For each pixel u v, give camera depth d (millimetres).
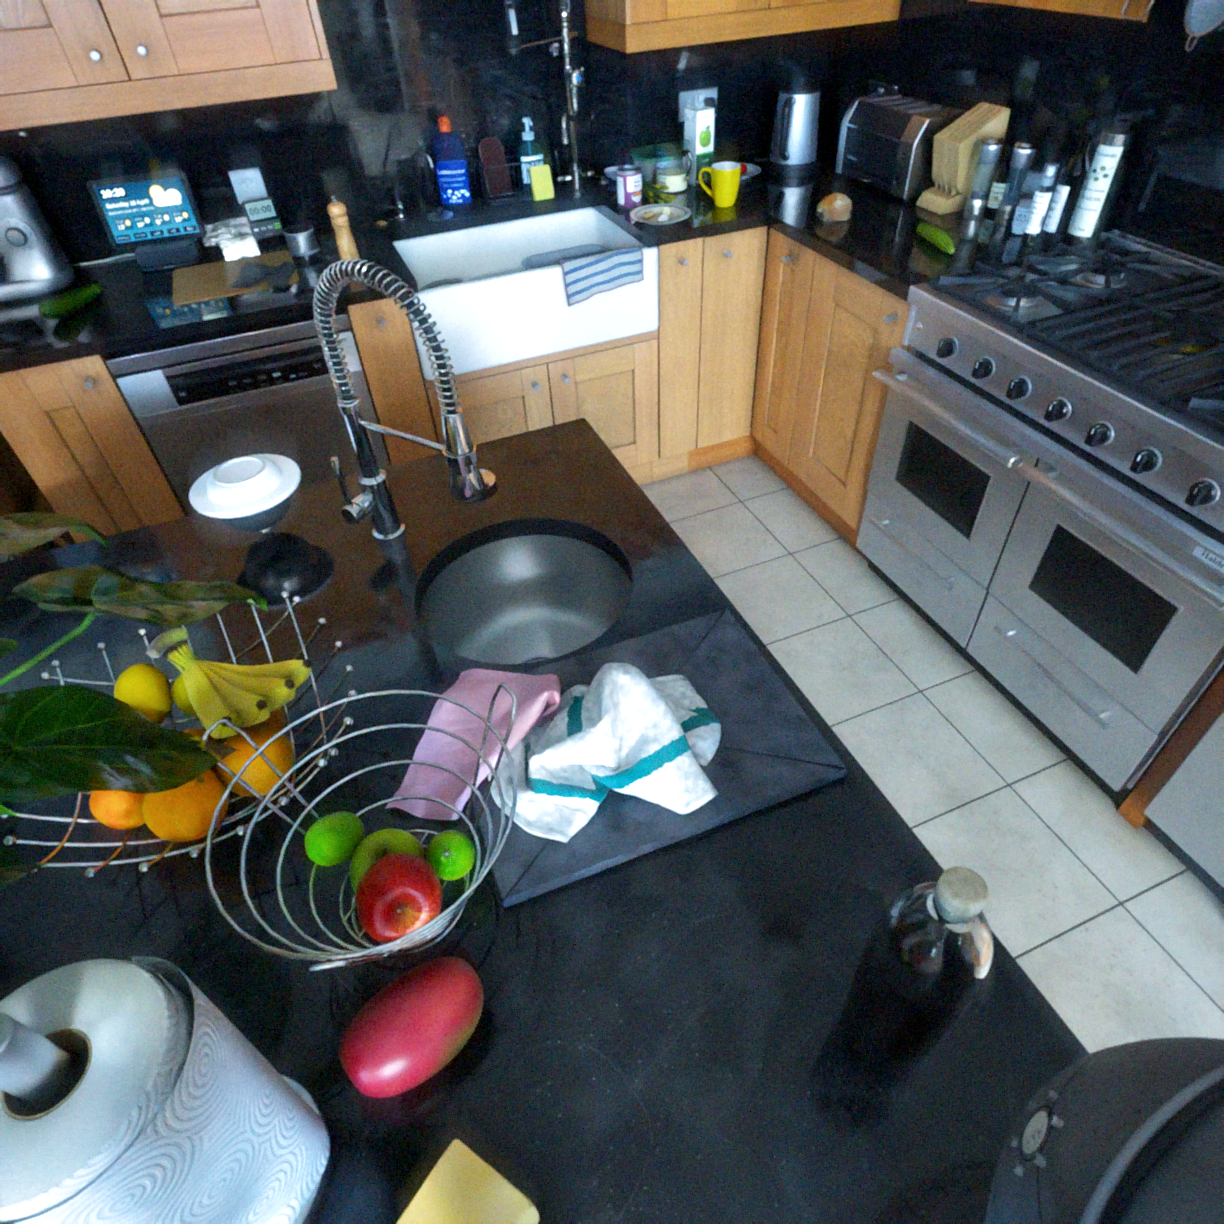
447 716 934
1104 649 1651
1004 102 2171
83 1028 441
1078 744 1807
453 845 742
